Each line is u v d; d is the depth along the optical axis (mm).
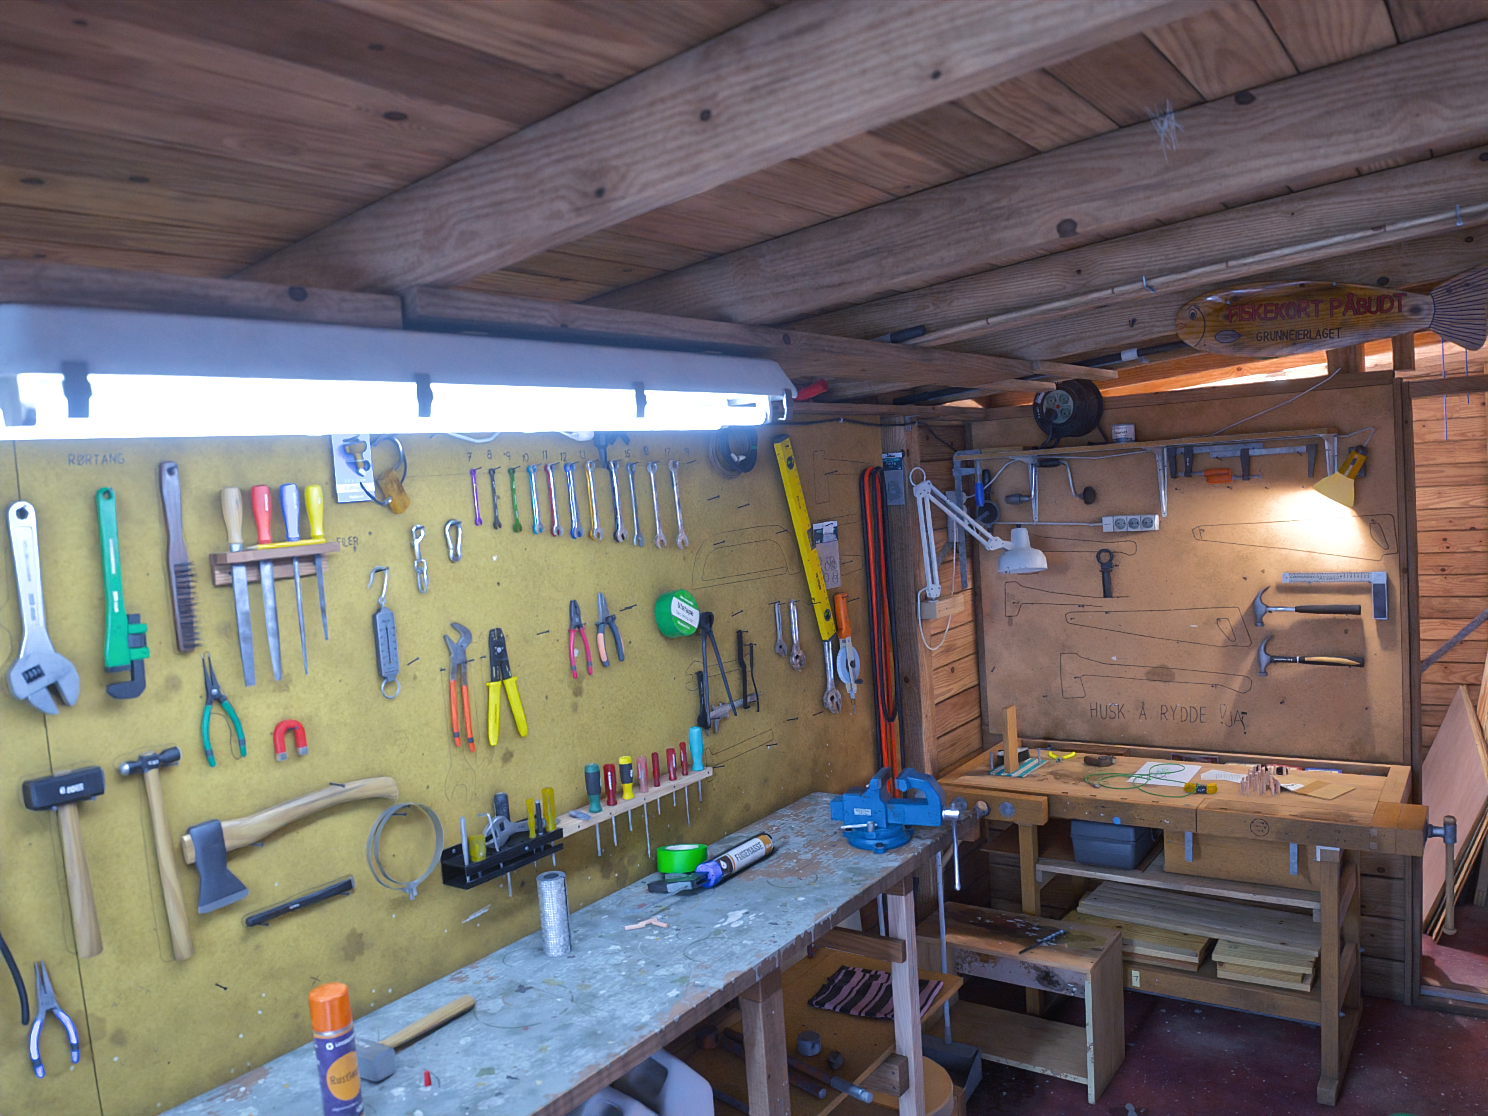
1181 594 3740
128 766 1543
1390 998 3462
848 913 2250
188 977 1623
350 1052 1524
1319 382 3421
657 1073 2087
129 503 1574
